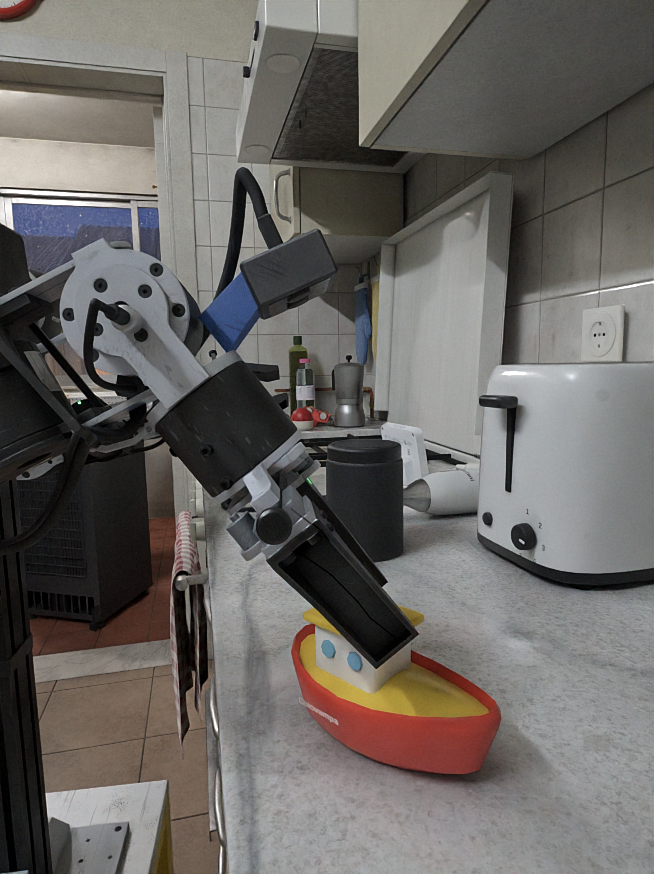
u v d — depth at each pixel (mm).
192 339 270
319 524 211
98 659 2072
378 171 1523
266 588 481
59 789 1436
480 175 1175
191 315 258
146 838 729
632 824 231
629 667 348
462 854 218
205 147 1842
